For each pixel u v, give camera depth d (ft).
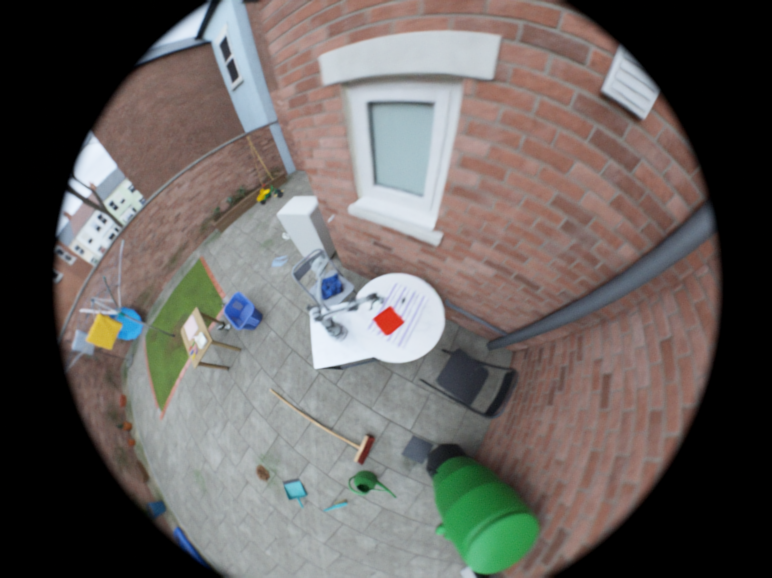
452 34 0.585
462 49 0.698
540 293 2.754
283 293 6.866
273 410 4.374
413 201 3.081
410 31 0.681
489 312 4.311
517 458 2.208
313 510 2.508
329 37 0.855
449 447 3.631
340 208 4.196
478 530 0.793
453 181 2.213
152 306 6.444
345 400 4.732
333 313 2.474
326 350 3.527
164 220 5.990
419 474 3.381
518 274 2.800
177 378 4.294
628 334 1.261
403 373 5.181
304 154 3.089
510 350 5.312
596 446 0.864
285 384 4.909
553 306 2.736
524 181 1.597
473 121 1.376
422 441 3.976
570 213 1.448
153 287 6.396
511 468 2.122
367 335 3.590
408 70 1.117
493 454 2.958
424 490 3.051
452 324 6.004
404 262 4.703
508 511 0.889
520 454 2.224
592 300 1.739
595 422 1.157
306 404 4.596
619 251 1.152
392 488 3.143
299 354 5.510
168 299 6.768
